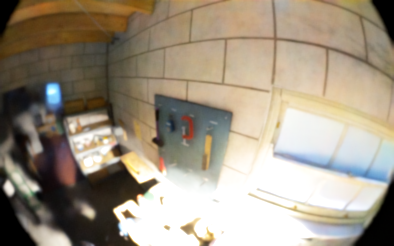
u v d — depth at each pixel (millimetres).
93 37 1182
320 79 292
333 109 316
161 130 943
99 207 1237
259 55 429
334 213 242
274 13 333
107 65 1821
